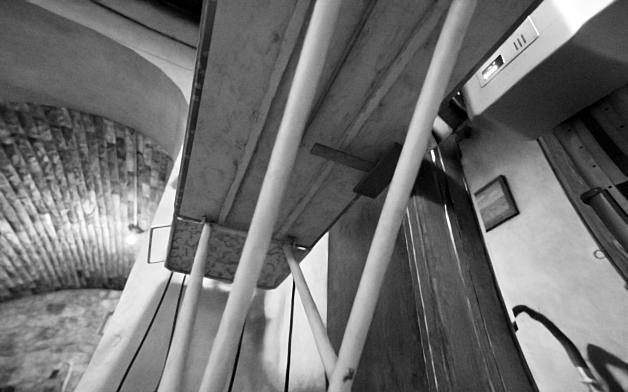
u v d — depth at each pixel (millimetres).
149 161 3039
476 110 873
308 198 714
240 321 316
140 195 3466
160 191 3382
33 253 4281
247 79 507
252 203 760
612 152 779
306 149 615
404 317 877
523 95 813
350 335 352
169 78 1709
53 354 4943
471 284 930
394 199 346
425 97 344
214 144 618
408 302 878
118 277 5190
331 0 304
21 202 3463
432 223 999
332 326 1245
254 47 467
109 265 4832
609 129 804
